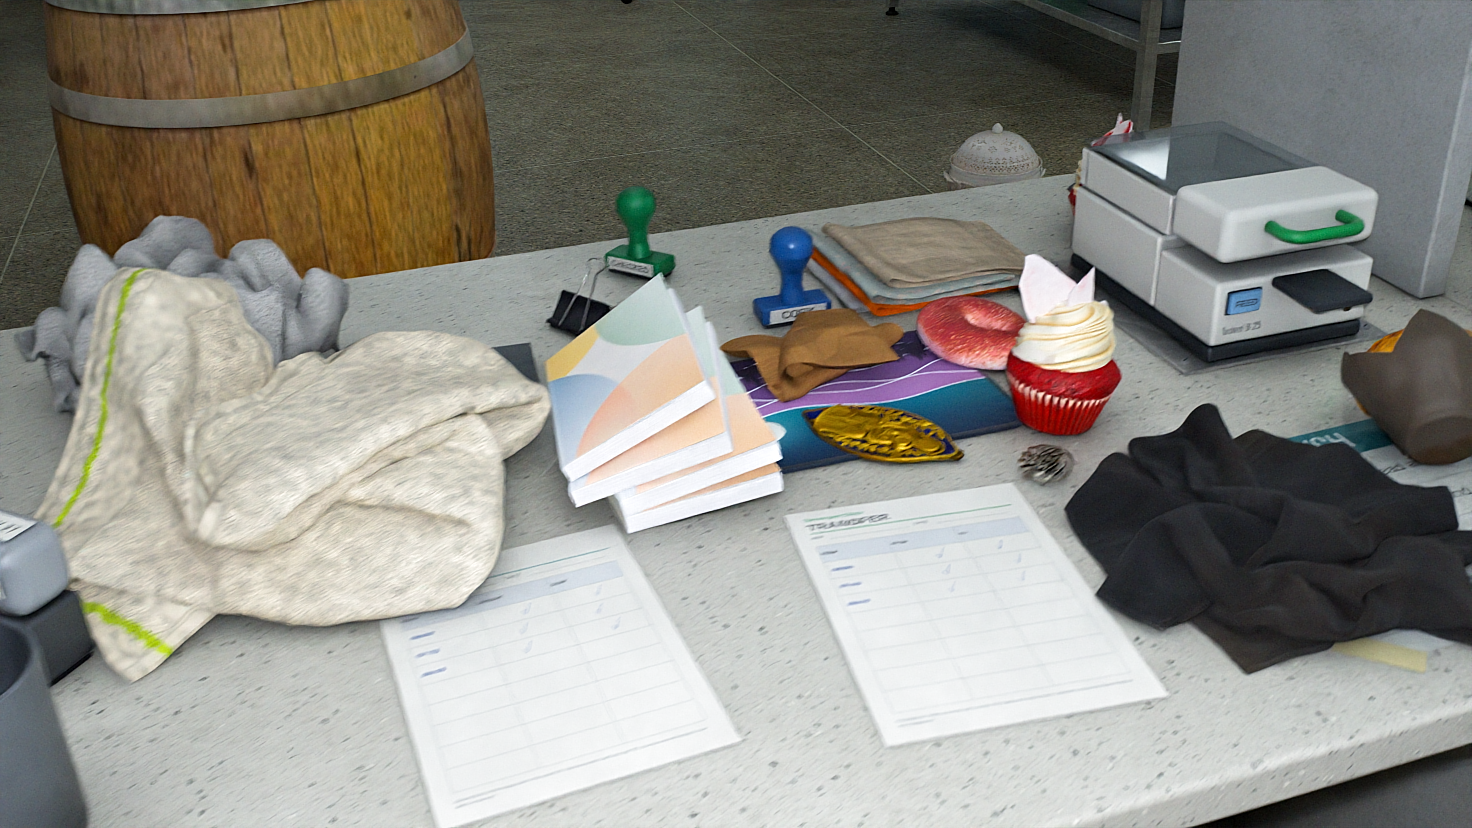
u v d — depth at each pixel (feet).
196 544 2.519
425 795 2.116
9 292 10.238
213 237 6.731
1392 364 2.837
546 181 12.055
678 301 3.051
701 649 2.411
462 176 7.367
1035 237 4.060
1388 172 3.615
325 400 2.814
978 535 2.687
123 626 2.455
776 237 3.478
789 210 11.228
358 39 6.661
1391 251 3.655
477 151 7.515
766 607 2.513
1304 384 3.203
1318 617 2.316
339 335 3.607
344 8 6.586
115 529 2.606
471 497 2.624
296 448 2.599
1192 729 2.191
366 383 2.900
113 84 6.520
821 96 14.137
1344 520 2.538
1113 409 3.126
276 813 2.090
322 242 6.855
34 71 16.226
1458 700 2.228
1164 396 3.173
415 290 3.855
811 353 3.174
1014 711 2.236
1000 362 3.270
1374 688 2.262
